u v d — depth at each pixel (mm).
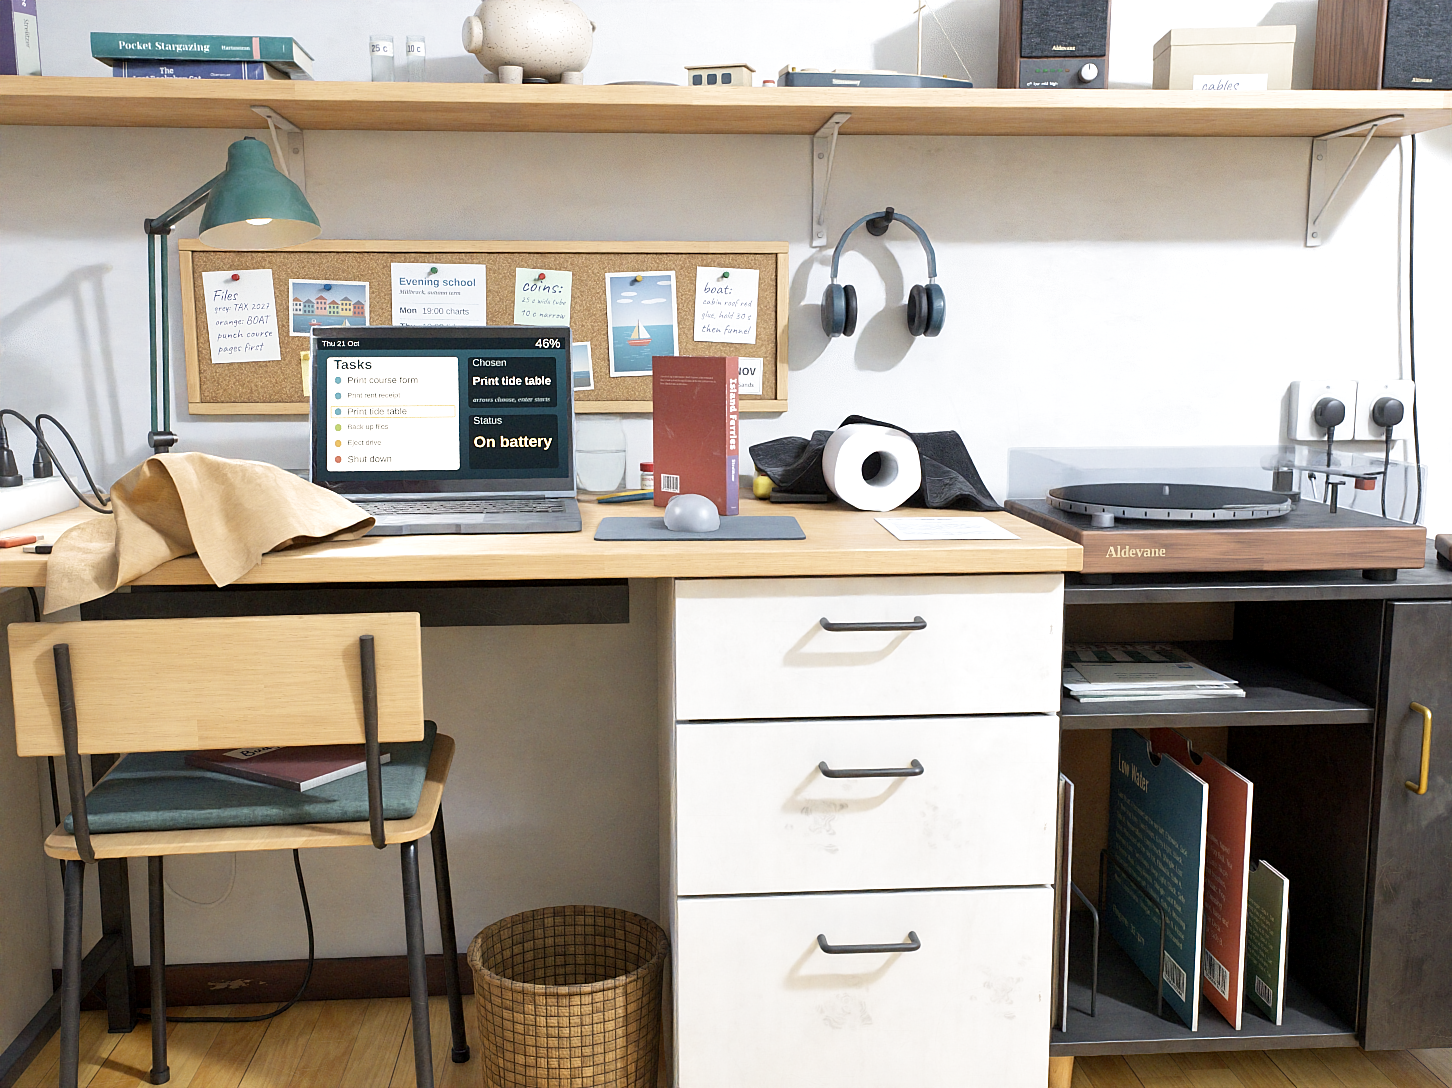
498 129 1891
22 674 1359
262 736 1397
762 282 1962
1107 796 2110
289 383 1934
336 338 1734
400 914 2071
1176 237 2008
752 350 1975
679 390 1705
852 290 1903
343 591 1791
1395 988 1737
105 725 1376
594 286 1945
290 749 1638
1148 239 2006
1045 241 1995
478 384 1746
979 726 1468
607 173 1936
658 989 1585
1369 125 1865
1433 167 2021
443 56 1897
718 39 1920
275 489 1396
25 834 1940
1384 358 2058
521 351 1760
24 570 1350
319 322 1924
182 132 1886
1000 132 1931
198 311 1911
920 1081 1523
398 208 1922
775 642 1438
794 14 1923
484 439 1736
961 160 1969
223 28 1871
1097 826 2116
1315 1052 1917
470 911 2079
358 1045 1938
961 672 1458
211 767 1591
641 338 1959
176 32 1867
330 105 1698
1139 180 1992
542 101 1680
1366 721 1703
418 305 1930
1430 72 1803
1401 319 2051
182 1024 2001
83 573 1328
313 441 1711
